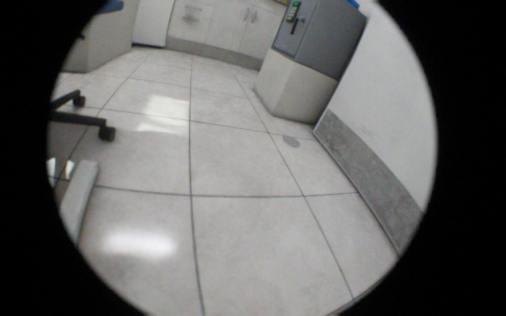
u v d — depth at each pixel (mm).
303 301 337
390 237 568
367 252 503
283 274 391
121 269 281
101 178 431
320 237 518
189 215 453
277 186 654
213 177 591
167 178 524
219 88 1264
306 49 950
